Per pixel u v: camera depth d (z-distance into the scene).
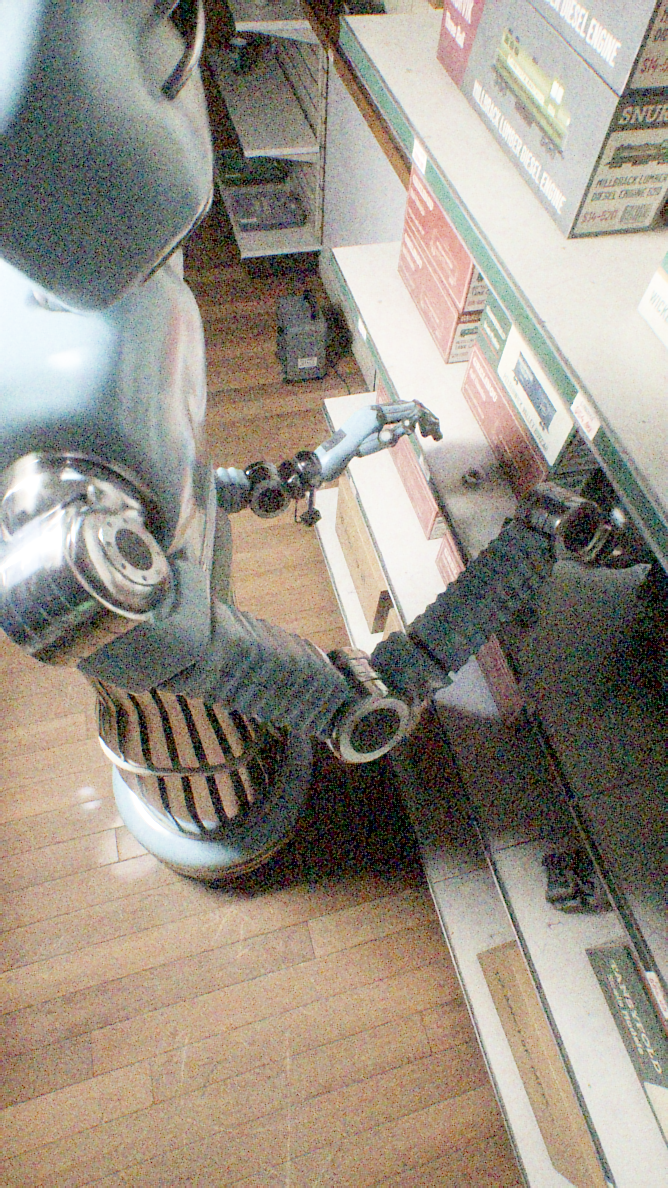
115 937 1.506
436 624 0.668
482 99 0.878
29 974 1.460
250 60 2.707
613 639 0.930
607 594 0.968
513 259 0.733
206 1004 1.452
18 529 0.449
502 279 0.728
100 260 0.359
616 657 0.899
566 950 1.102
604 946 1.052
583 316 0.688
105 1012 1.433
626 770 0.833
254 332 2.604
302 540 2.104
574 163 0.719
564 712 0.868
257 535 2.103
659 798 0.818
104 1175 1.301
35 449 0.450
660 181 0.727
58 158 0.313
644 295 0.684
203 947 1.507
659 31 0.600
